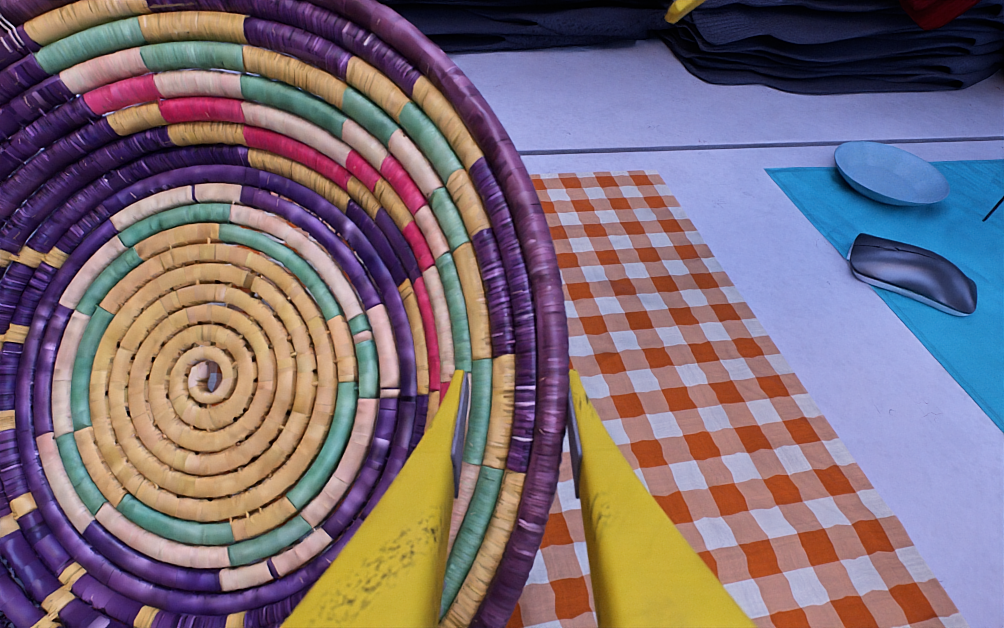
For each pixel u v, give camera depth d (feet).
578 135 2.011
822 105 2.374
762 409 1.257
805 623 0.958
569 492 1.079
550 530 1.026
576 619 0.928
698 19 2.309
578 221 1.662
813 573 1.017
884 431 1.251
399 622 0.332
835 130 2.228
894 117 2.361
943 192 1.852
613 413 1.212
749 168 1.967
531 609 0.926
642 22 2.470
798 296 1.532
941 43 2.430
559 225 1.641
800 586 1.000
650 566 0.365
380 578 0.360
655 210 1.738
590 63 2.441
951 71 2.520
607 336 1.362
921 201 1.865
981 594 1.023
